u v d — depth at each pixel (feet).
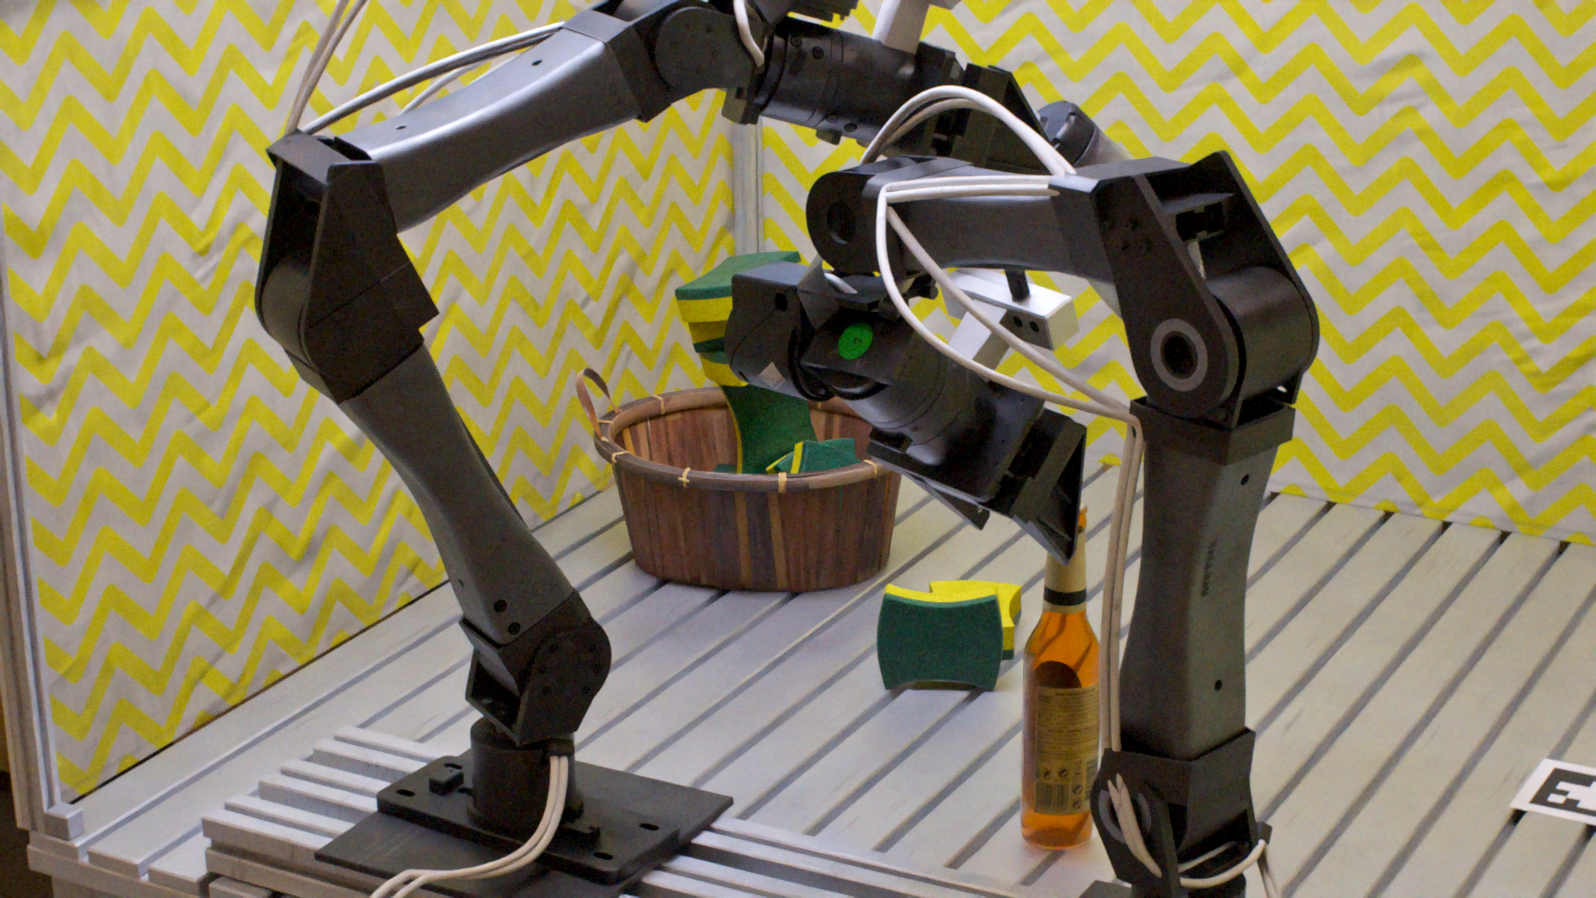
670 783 6.385
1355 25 7.904
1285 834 6.465
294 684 7.248
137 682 6.797
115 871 6.416
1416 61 7.854
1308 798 6.627
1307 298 5.113
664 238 8.591
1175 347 5.068
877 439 5.820
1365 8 7.876
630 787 6.367
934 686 7.219
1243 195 5.147
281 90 6.924
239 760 6.849
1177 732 5.303
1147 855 5.353
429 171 5.552
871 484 7.738
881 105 5.971
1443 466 8.172
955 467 5.860
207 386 6.859
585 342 8.302
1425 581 7.806
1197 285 4.973
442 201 5.585
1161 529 5.209
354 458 7.421
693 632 7.538
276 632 7.244
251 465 7.054
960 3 8.436
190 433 6.831
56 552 6.477
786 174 8.875
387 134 5.582
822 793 6.683
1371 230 8.063
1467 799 6.606
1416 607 7.643
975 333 5.880
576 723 6.047
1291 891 6.292
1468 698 7.113
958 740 6.935
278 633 7.252
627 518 7.922
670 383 8.754
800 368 5.783
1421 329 8.081
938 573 7.892
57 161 6.278
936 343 5.159
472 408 7.855
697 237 8.758
